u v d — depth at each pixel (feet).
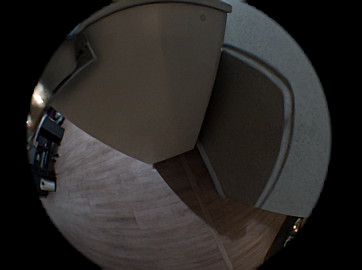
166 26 0.196
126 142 0.937
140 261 0.850
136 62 0.325
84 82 0.248
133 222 1.674
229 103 0.847
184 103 0.758
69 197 1.610
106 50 0.191
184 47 0.327
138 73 0.388
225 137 1.167
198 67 0.472
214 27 0.214
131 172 2.379
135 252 1.070
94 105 0.401
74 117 0.354
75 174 2.214
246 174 0.882
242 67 0.470
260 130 0.570
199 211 1.844
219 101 1.002
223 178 1.592
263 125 0.524
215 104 1.112
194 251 1.186
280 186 0.382
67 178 2.051
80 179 2.143
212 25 0.203
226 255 0.901
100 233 1.207
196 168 2.379
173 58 0.377
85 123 0.457
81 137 3.102
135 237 1.411
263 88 0.398
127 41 0.205
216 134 1.393
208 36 0.273
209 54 0.391
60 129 3.133
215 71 0.527
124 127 0.722
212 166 2.029
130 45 0.230
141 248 1.204
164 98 0.632
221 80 0.792
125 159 2.561
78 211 1.420
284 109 0.298
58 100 0.182
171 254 1.145
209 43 0.317
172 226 1.667
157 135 1.073
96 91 0.339
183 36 0.264
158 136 1.103
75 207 1.467
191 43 0.310
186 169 2.373
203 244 1.303
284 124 0.329
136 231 1.529
